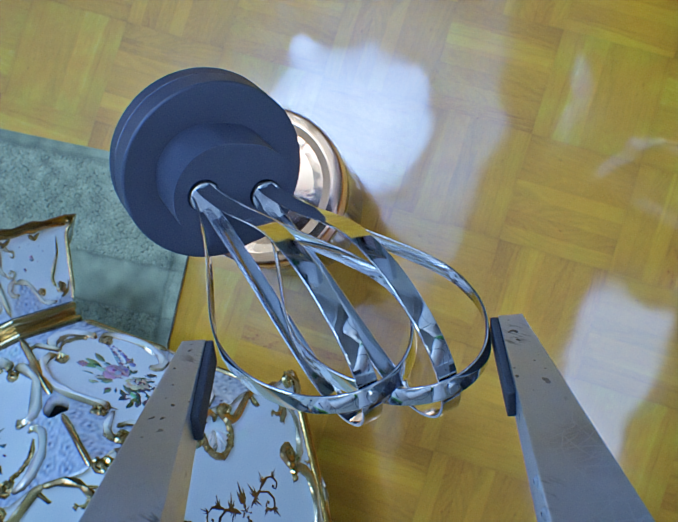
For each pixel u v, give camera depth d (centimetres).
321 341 57.3
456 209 56.8
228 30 59.3
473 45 57.4
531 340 25.8
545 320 55.7
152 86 36.2
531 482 22.6
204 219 34.9
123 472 22.6
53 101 60.4
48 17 60.8
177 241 37.2
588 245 55.7
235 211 30.4
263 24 59.0
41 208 59.6
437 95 57.4
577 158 56.1
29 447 41.3
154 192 36.1
